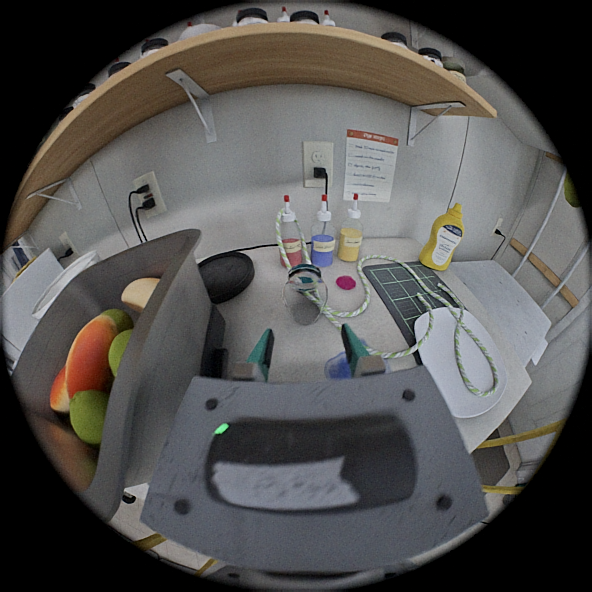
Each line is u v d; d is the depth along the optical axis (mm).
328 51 84
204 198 364
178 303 125
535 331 222
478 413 121
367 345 249
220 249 482
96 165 182
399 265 390
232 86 170
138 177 265
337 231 497
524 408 366
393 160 339
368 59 88
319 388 74
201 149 274
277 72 144
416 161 336
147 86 73
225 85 160
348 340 120
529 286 442
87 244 319
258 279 376
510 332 253
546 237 272
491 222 487
